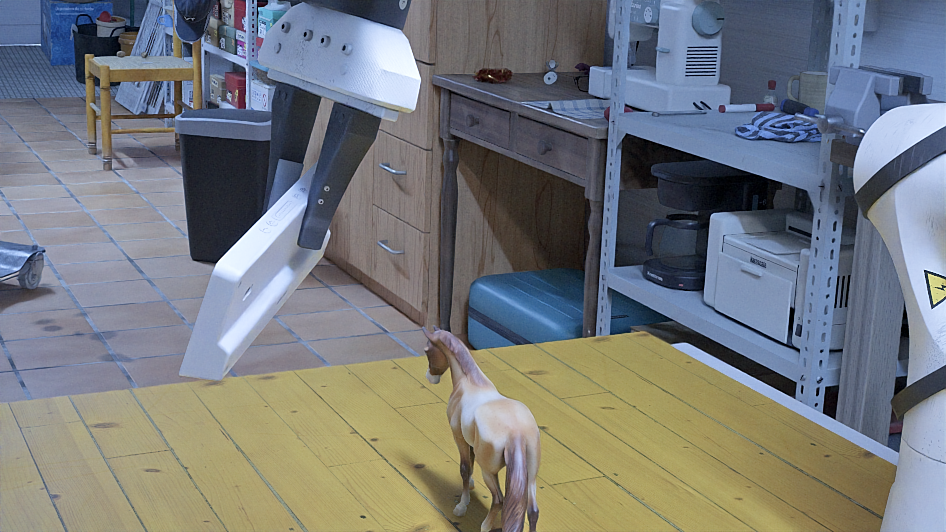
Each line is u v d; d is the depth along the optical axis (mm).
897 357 2418
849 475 1376
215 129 4692
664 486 1334
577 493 1311
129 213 5522
